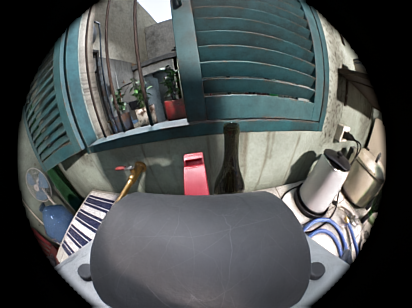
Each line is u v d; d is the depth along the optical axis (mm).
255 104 237
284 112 239
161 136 291
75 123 249
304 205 262
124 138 294
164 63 2270
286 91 217
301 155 313
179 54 178
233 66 196
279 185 401
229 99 236
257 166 343
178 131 283
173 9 100
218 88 236
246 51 170
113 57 1545
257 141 293
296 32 101
